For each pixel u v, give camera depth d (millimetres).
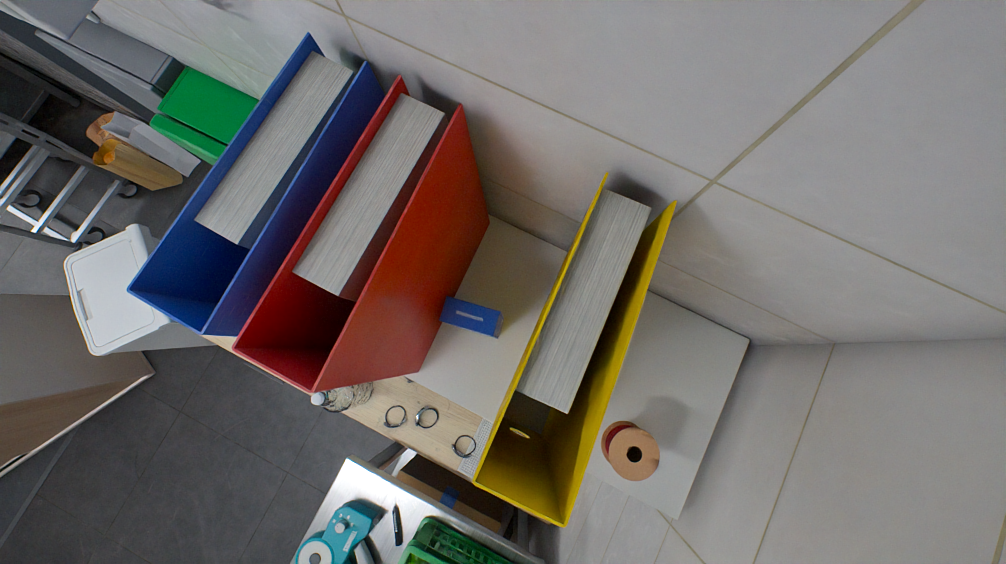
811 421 452
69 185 1926
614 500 880
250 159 344
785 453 466
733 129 242
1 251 2155
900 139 197
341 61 400
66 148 2005
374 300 335
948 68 160
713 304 548
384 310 367
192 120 661
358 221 334
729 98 222
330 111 355
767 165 256
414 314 462
